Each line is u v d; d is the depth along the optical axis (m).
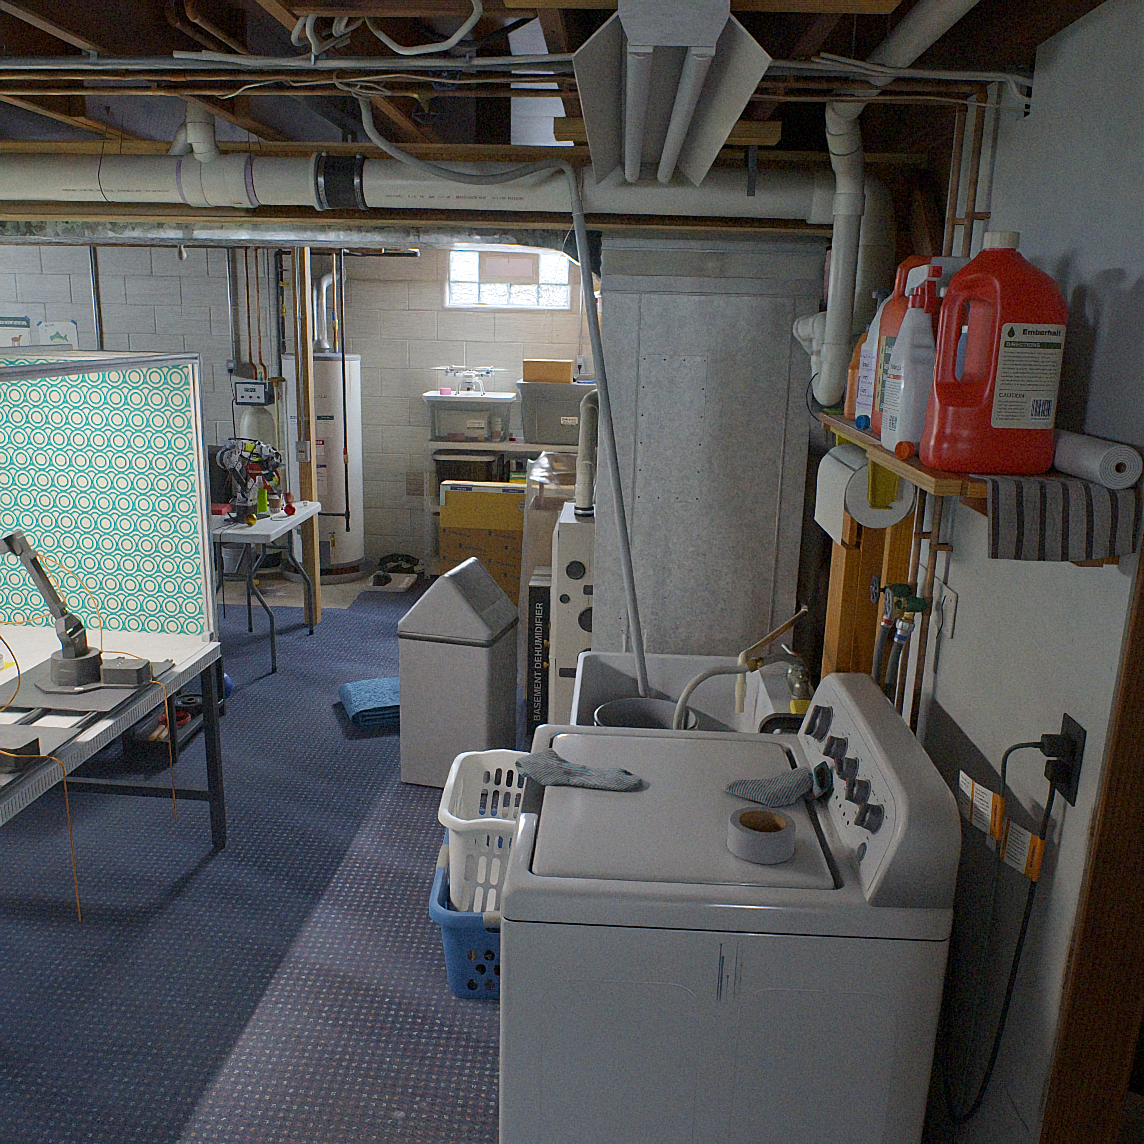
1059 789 1.467
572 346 7.087
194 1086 2.390
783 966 1.583
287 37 2.540
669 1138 1.670
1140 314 1.290
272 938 2.973
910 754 1.702
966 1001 1.813
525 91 1.955
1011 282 1.307
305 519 5.448
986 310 1.340
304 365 5.617
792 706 2.419
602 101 1.593
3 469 3.244
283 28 2.459
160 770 4.035
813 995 1.593
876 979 1.580
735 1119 1.655
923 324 1.523
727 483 3.204
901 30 1.561
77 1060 2.459
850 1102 1.637
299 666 5.265
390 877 3.316
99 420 3.179
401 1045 2.550
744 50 1.265
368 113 2.153
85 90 2.006
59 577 3.317
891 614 2.023
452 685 3.813
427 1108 2.347
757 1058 1.625
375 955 2.908
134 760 4.117
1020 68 1.685
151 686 2.873
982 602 1.816
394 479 7.374
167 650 3.170
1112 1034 1.435
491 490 6.196
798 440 3.161
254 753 4.216
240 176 2.495
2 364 3.162
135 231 3.116
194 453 3.147
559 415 6.786
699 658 2.833
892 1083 1.625
